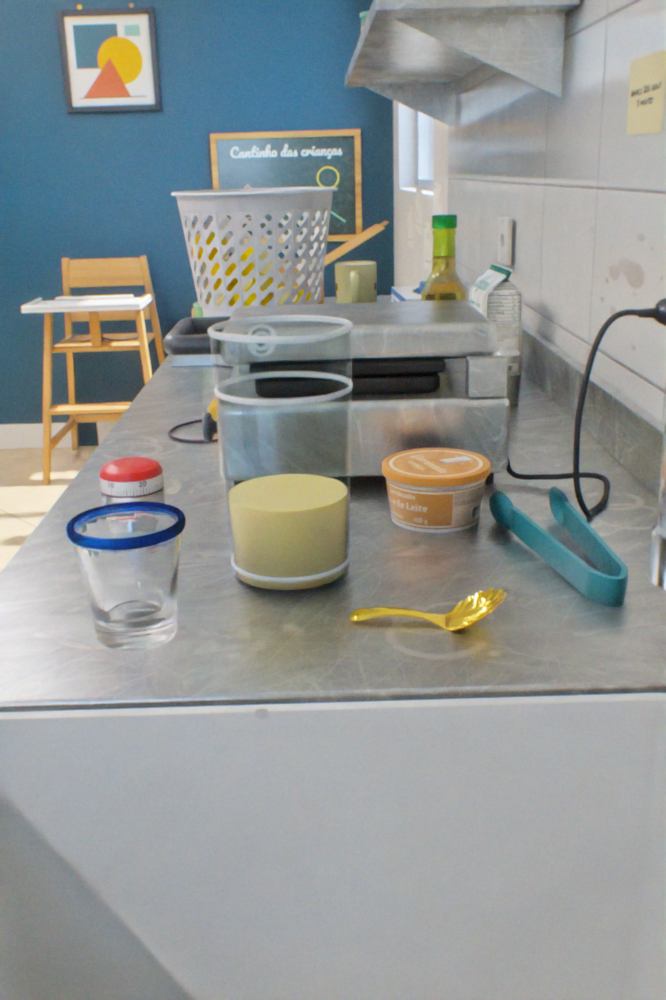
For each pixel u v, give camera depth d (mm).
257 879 672
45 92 4236
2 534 3590
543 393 1494
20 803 656
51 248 4440
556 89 1386
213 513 1012
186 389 1597
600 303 1258
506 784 654
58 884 672
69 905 676
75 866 668
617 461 1145
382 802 657
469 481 920
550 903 678
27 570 879
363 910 679
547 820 662
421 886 674
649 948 684
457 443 1049
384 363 1053
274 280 1675
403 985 695
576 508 994
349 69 2162
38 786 653
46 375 4071
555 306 1494
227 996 696
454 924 682
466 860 669
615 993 698
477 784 654
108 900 675
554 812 660
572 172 1373
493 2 1278
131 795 655
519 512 904
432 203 2984
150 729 642
